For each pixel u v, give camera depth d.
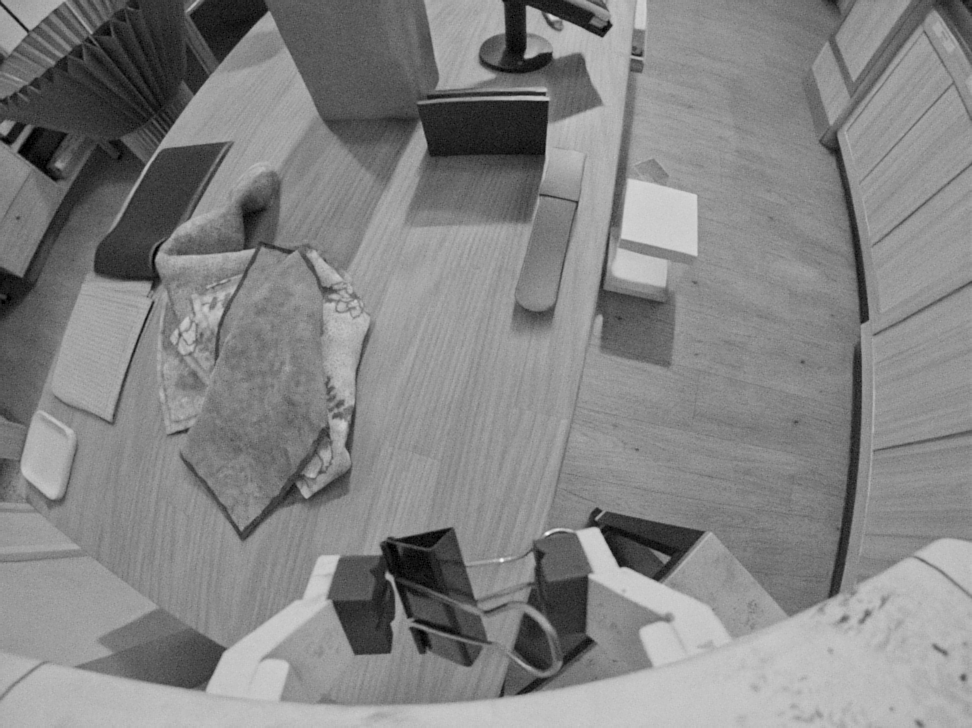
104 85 0.605
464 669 0.278
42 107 0.518
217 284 0.342
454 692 0.272
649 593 0.069
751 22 1.814
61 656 0.390
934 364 0.801
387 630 0.081
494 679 0.275
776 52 1.727
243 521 0.311
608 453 1.213
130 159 1.736
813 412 1.203
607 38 0.457
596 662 0.418
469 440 0.327
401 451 0.327
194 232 0.343
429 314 0.356
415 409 0.335
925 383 0.827
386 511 0.315
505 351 0.345
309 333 0.311
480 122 0.354
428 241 0.376
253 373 0.313
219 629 0.287
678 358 1.279
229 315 0.327
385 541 0.095
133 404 0.349
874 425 1.020
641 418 1.235
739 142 1.519
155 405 0.347
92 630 0.492
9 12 0.780
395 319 0.357
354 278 0.370
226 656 0.055
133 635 0.549
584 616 0.081
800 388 1.228
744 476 1.167
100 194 1.685
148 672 0.548
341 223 0.387
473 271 0.365
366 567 0.084
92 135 0.721
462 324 0.353
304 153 0.419
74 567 0.641
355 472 0.324
